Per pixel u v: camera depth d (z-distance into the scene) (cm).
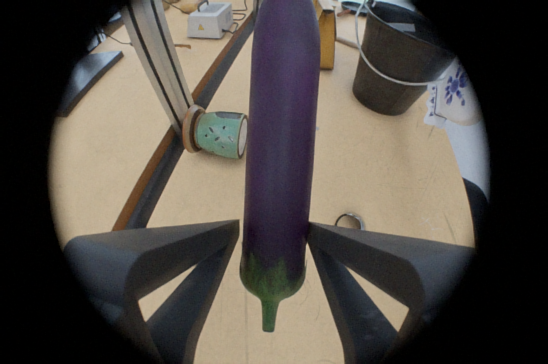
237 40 95.4
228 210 42.8
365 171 49.0
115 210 41.8
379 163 50.4
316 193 45.5
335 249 6.7
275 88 10.0
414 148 53.6
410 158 51.6
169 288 34.4
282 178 8.8
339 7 114.5
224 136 41.0
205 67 71.2
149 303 32.7
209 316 32.4
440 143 55.2
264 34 11.2
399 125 58.2
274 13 11.1
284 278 7.8
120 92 63.7
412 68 43.2
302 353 29.7
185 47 79.8
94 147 50.9
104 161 48.6
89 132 53.9
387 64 46.3
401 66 44.3
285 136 9.4
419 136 56.2
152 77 40.4
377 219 42.5
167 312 5.7
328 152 51.8
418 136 56.1
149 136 53.2
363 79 56.3
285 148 9.3
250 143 10.2
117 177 46.2
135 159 49.1
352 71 72.6
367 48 49.4
